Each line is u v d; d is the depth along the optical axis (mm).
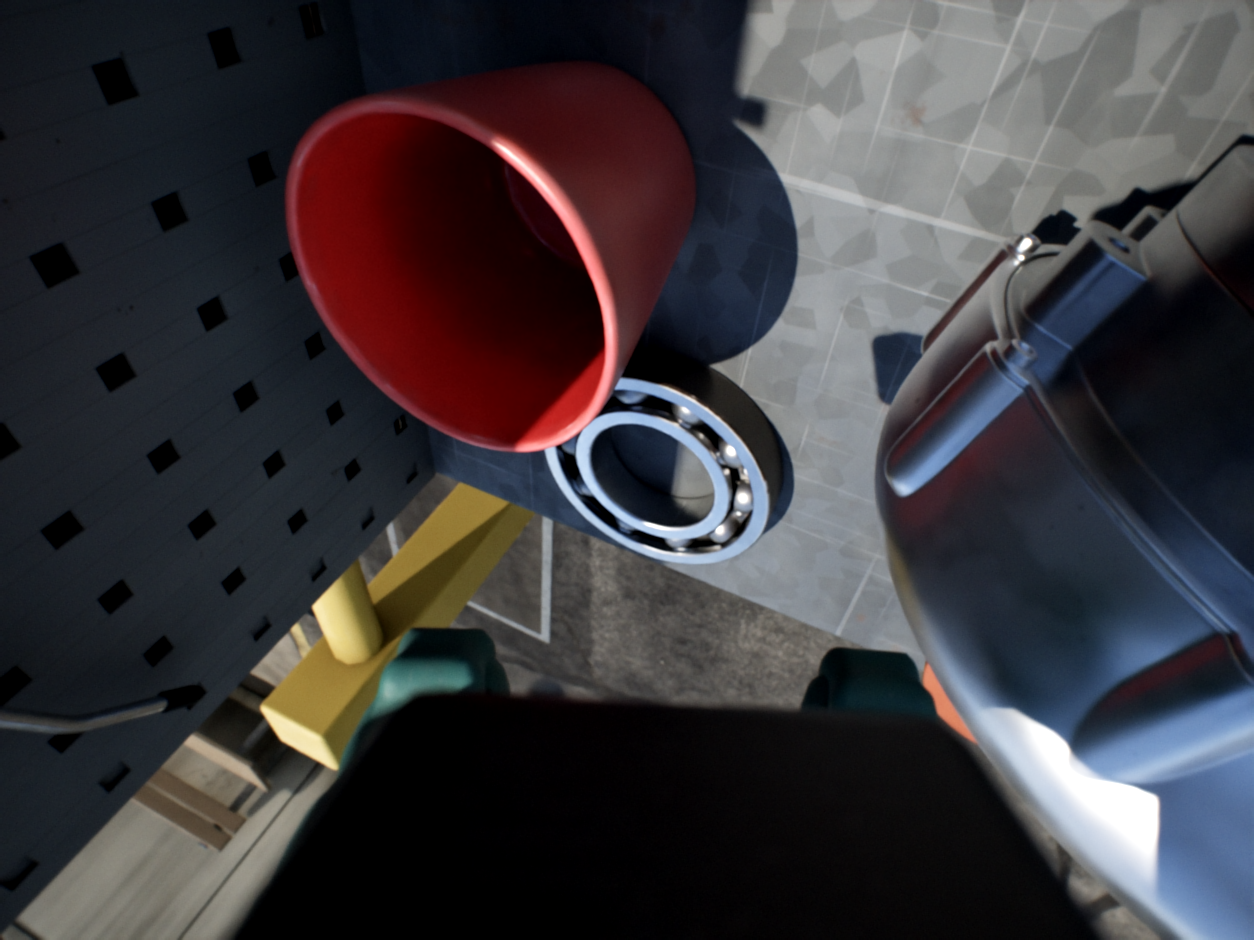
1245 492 111
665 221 212
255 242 261
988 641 128
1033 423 124
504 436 234
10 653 231
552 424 225
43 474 220
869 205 231
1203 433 116
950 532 137
